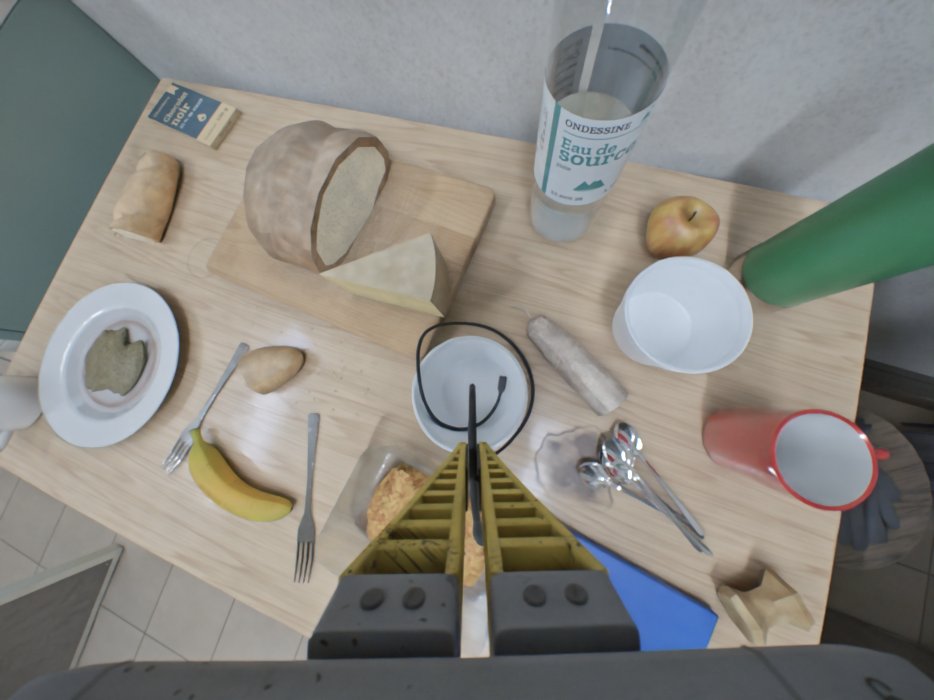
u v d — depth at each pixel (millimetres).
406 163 411
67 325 436
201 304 435
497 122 440
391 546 71
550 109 225
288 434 386
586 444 343
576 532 326
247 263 412
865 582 869
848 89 272
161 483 394
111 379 412
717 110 327
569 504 334
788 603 263
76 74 494
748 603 272
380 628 50
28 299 519
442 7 319
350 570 63
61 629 1012
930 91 253
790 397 327
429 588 58
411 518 88
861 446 236
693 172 412
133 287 433
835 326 334
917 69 243
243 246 418
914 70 245
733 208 371
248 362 367
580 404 351
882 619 849
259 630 1041
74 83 495
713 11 254
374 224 400
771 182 387
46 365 428
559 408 353
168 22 452
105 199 494
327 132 362
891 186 197
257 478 380
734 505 316
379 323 374
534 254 390
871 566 519
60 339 434
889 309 545
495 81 380
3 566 1196
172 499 389
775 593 272
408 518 86
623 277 372
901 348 654
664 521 321
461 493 97
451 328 385
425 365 307
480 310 385
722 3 247
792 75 276
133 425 394
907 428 924
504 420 332
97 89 521
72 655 1063
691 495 322
